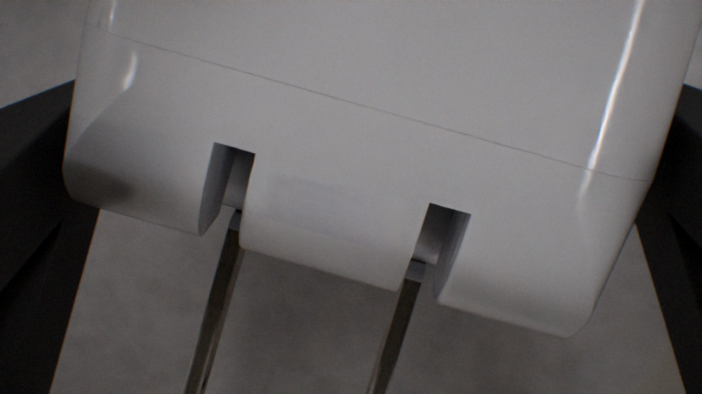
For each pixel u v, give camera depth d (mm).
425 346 179
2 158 117
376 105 114
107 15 115
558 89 113
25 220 121
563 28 113
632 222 119
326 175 116
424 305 178
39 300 126
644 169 116
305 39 114
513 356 179
